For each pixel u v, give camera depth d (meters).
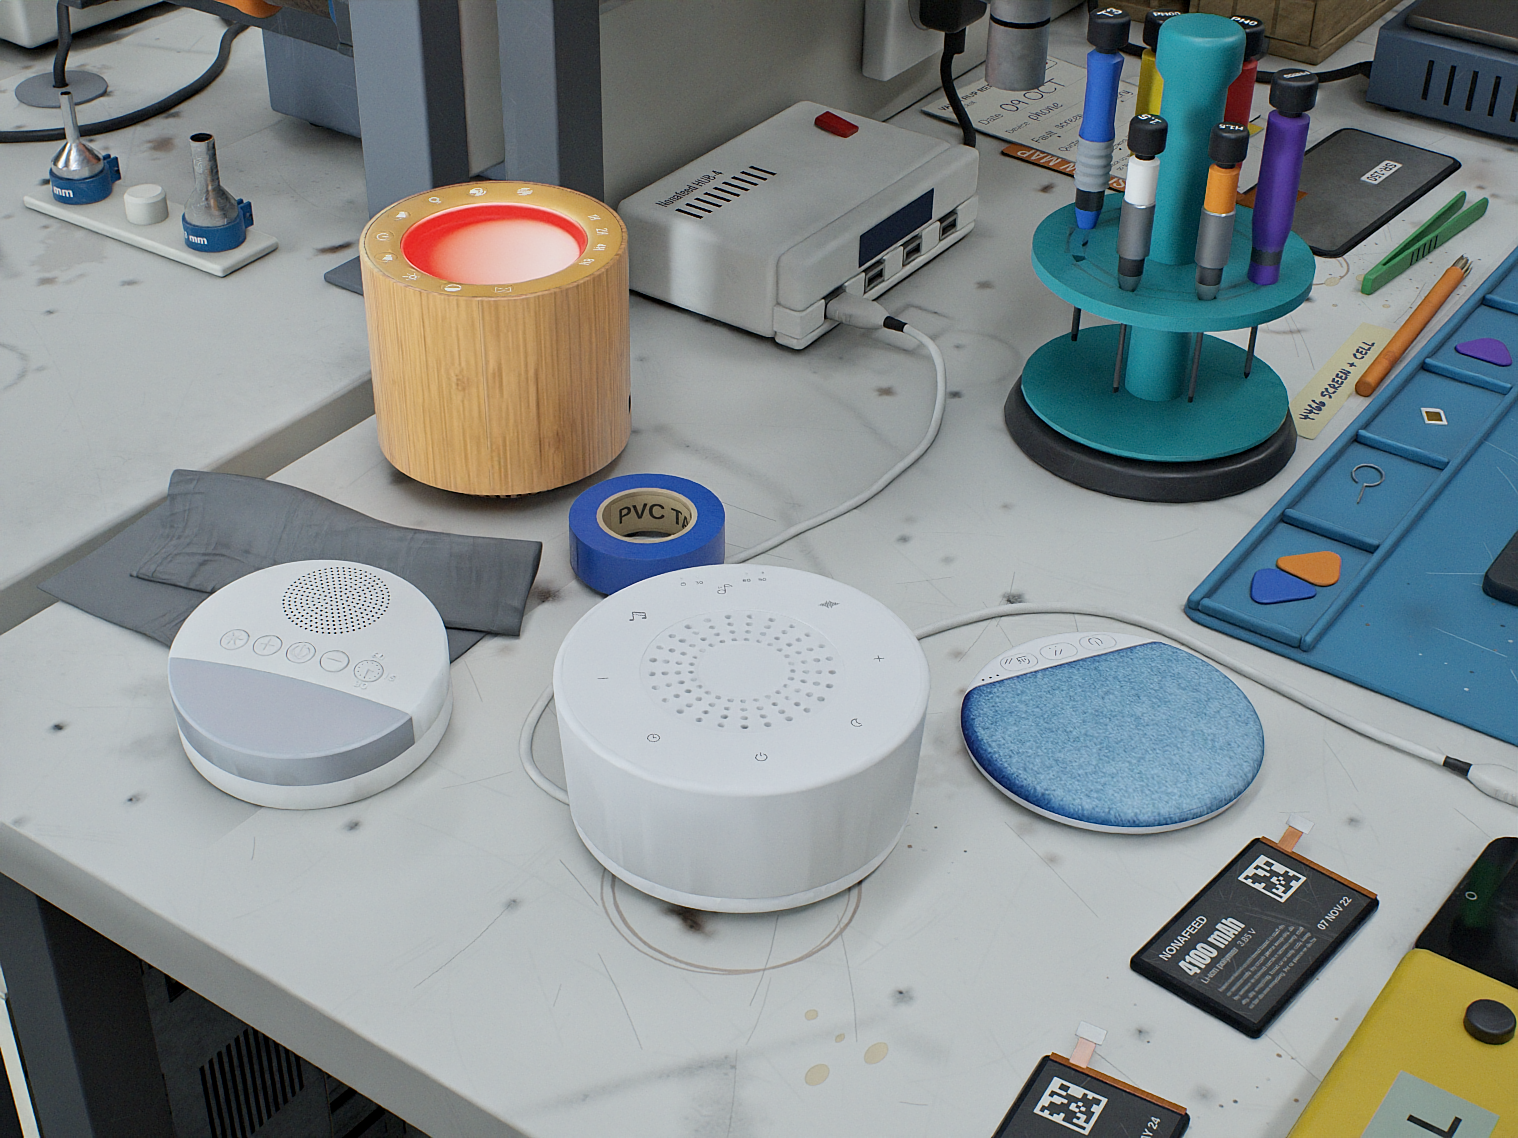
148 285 0.982
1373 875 0.674
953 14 1.086
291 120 1.137
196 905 0.654
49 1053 0.801
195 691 0.690
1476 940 0.640
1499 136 1.147
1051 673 0.732
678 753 0.627
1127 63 1.222
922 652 0.669
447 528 0.824
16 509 0.830
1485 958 0.634
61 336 0.942
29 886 0.696
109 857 0.671
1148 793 0.684
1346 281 1.006
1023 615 0.784
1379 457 0.872
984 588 0.798
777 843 0.627
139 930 0.664
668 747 0.629
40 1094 0.825
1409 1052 0.561
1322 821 0.695
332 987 0.627
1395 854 0.682
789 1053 0.610
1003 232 1.042
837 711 0.644
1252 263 0.826
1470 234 1.049
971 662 0.761
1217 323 0.806
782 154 1.001
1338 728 0.734
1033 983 0.634
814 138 1.017
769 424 0.891
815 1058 0.608
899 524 0.832
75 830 0.681
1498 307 0.978
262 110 1.147
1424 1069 0.556
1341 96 1.188
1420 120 1.163
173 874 0.665
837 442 0.881
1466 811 0.700
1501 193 1.088
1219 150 0.779
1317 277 1.009
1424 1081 0.552
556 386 0.799
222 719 0.681
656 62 0.956
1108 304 0.812
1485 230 1.053
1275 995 0.626
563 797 0.693
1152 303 0.813
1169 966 0.635
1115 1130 0.584
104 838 0.678
